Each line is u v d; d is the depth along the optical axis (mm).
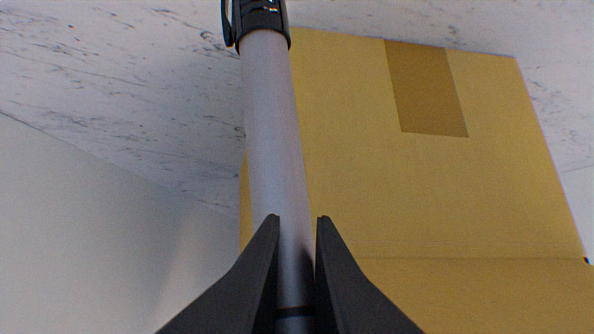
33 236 365
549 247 267
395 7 289
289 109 123
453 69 318
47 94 350
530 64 352
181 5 277
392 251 239
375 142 270
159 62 324
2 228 344
